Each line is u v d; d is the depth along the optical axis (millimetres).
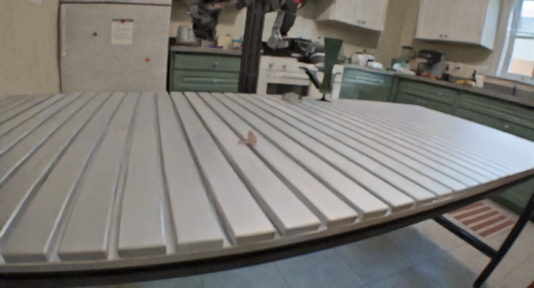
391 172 359
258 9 977
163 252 183
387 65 3198
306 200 270
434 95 2176
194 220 214
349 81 2385
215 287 899
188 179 282
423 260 1112
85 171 285
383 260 1112
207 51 1821
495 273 997
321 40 2751
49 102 566
